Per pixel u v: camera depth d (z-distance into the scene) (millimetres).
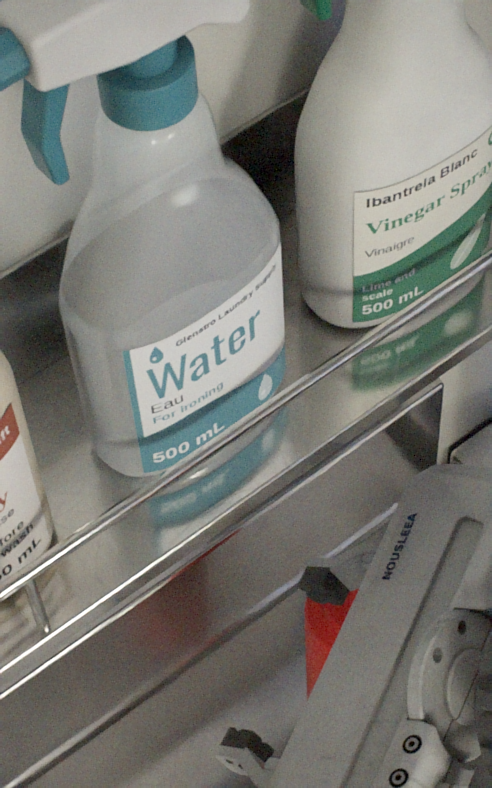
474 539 708
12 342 688
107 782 943
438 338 715
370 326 721
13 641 641
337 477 949
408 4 586
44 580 656
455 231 693
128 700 965
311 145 641
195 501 674
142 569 657
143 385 622
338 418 694
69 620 646
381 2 588
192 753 951
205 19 526
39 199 643
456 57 617
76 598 651
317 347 715
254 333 645
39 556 608
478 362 1012
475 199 687
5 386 571
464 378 1014
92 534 614
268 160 721
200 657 985
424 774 644
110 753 953
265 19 660
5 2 490
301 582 766
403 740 655
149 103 531
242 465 683
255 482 678
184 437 660
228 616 978
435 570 707
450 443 1066
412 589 707
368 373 706
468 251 713
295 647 987
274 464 683
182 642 960
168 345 609
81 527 669
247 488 677
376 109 617
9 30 486
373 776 656
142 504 623
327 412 696
